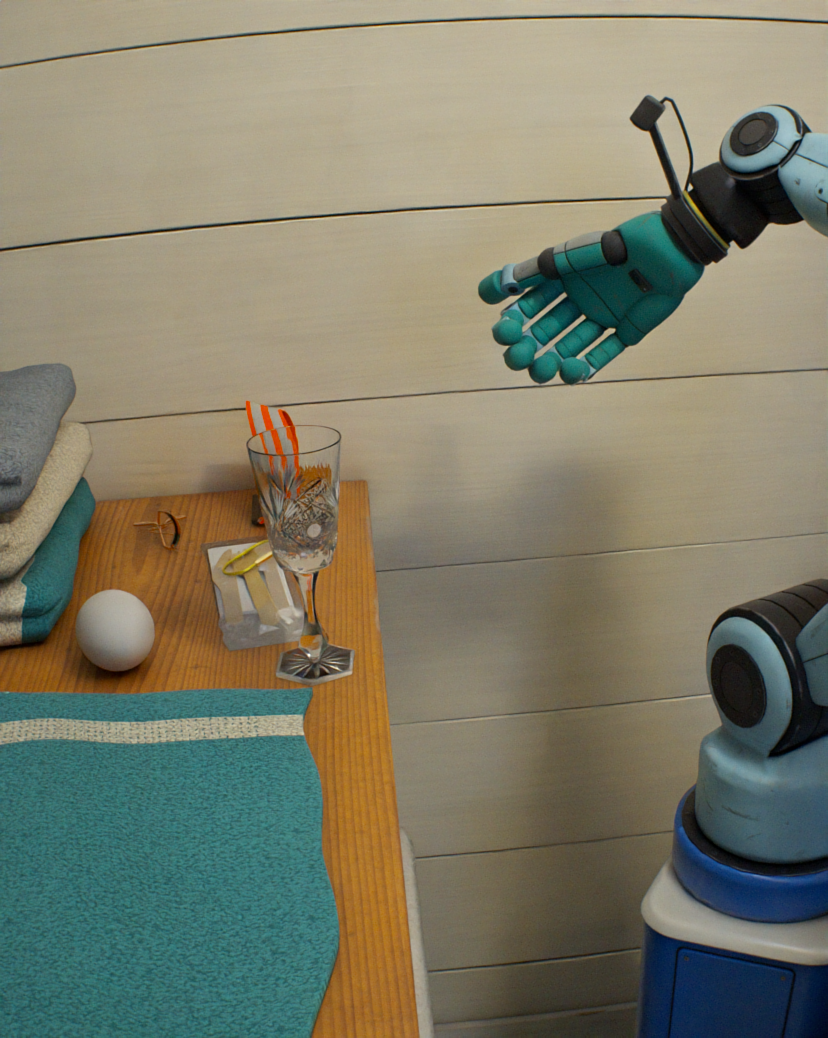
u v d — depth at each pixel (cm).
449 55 125.7
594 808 158.4
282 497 93.2
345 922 71.4
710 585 148.4
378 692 96.7
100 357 134.6
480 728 153.2
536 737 154.1
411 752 153.8
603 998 170.5
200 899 73.2
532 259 104.8
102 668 102.6
